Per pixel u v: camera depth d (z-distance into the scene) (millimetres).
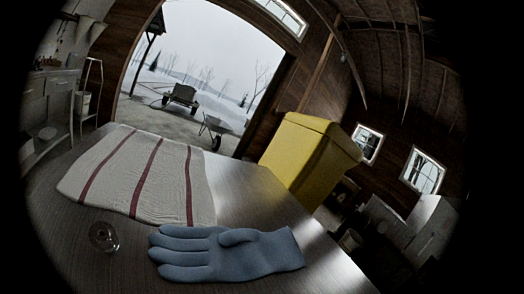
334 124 794
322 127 854
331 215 2194
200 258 118
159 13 1667
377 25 881
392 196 1522
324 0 1070
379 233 593
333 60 2192
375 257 487
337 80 2505
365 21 1048
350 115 3094
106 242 56
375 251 530
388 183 1726
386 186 1752
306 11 1447
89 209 72
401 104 1587
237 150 2473
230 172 397
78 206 58
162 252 98
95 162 134
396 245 360
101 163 144
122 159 193
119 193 132
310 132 972
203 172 323
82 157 112
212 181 310
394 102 1799
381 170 1988
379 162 2086
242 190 336
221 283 99
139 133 307
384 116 2107
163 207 169
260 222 247
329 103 2714
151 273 69
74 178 76
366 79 2311
